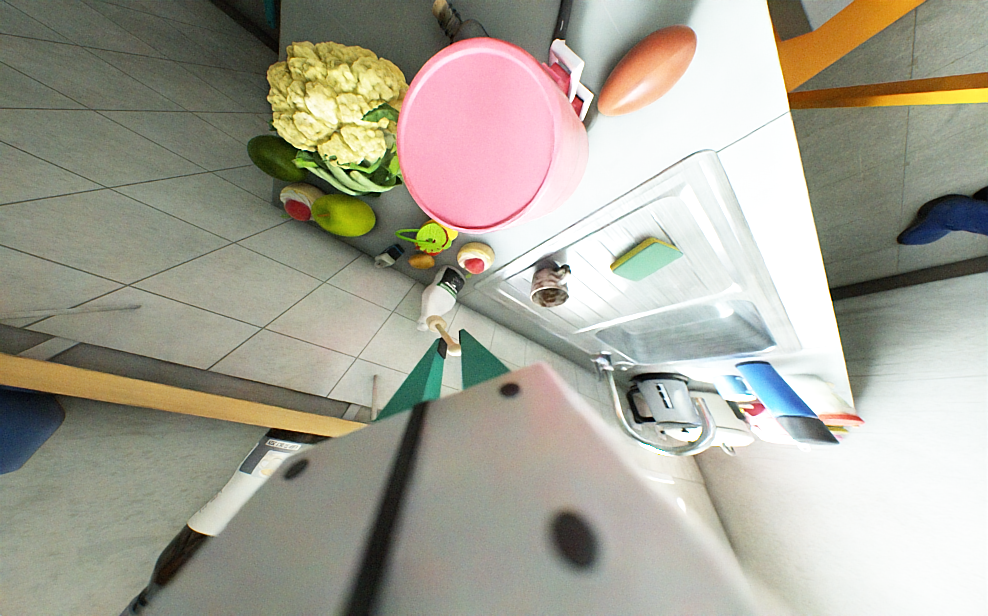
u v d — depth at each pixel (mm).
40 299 237
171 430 250
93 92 361
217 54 567
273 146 307
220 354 299
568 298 441
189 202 366
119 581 195
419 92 174
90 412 226
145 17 492
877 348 1021
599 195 339
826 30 517
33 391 162
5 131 282
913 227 921
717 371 768
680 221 357
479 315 681
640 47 194
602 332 746
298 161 236
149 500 222
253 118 534
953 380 857
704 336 740
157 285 295
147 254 305
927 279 1048
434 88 168
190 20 569
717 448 1153
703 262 414
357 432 68
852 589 743
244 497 187
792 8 468
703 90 234
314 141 227
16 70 318
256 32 715
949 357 892
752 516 957
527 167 176
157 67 450
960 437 783
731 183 300
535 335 752
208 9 632
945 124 688
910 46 586
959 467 754
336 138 221
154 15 510
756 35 202
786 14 485
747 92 231
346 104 198
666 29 185
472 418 55
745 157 275
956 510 717
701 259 410
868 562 753
